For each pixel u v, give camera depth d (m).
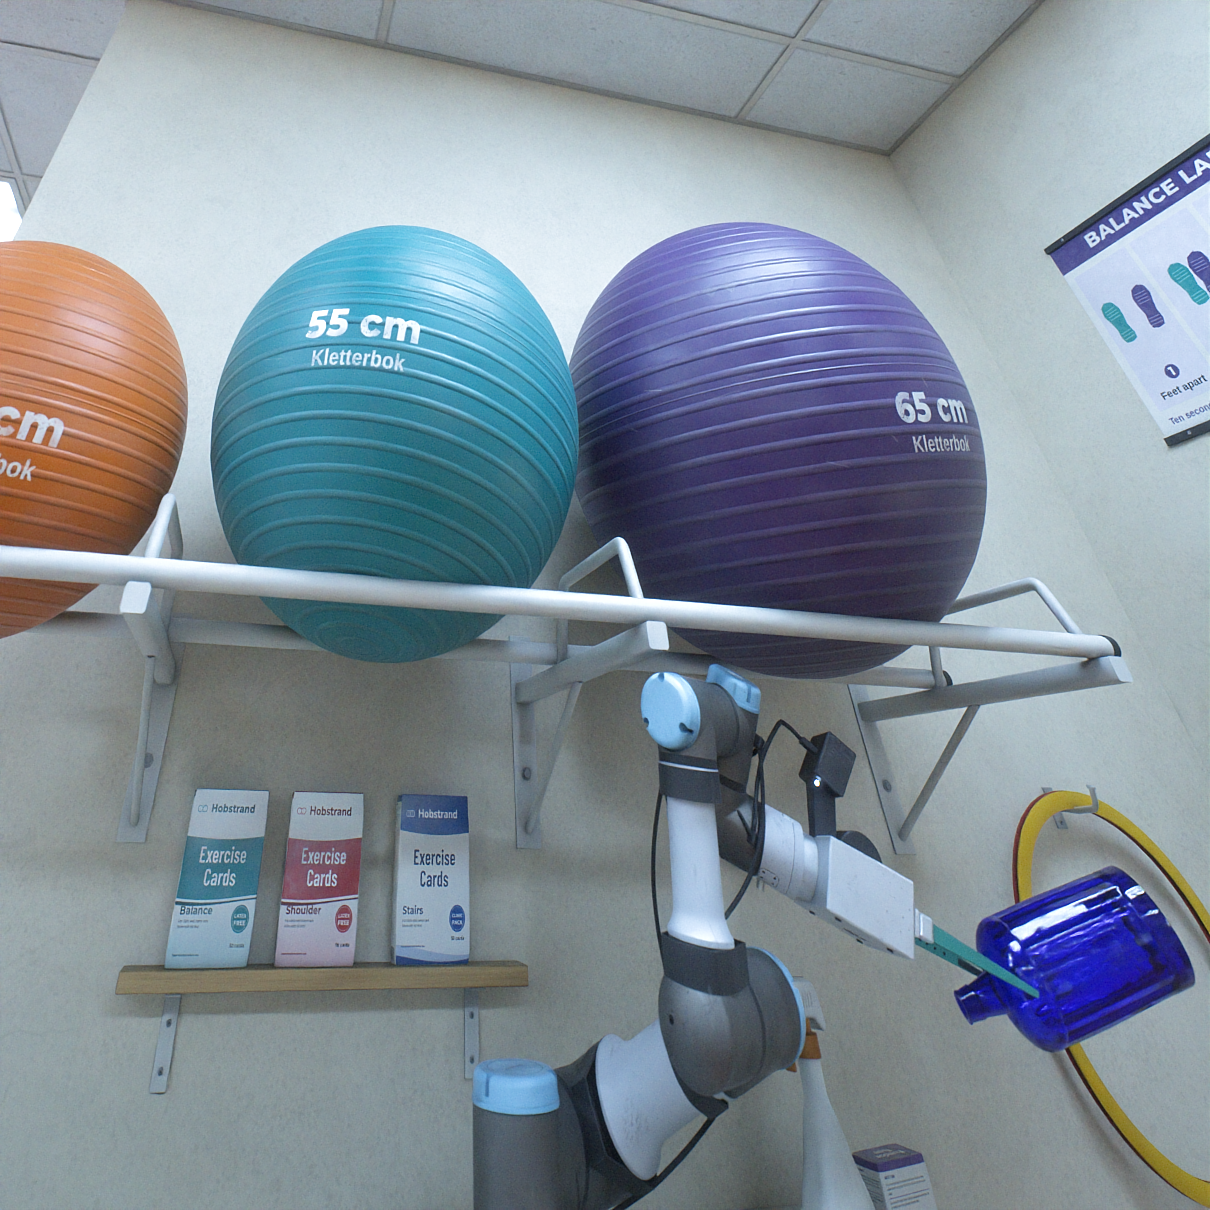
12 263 0.848
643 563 1.004
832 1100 0.959
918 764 1.242
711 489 0.916
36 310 0.804
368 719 1.090
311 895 0.927
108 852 0.935
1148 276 1.579
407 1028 0.905
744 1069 0.616
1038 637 0.913
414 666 1.148
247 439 0.839
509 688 1.161
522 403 0.851
